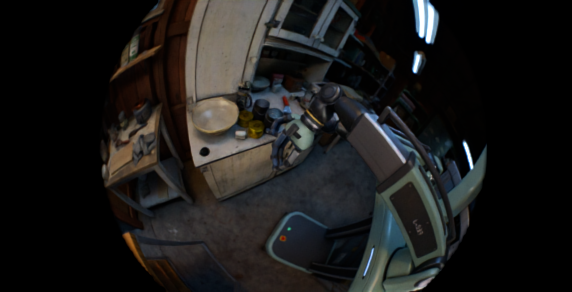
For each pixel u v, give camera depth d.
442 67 0.876
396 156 0.168
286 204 1.277
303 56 1.066
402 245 0.189
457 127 1.107
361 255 0.685
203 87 0.491
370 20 1.009
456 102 0.958
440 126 1.428
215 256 0.651
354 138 0.240
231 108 0.579
